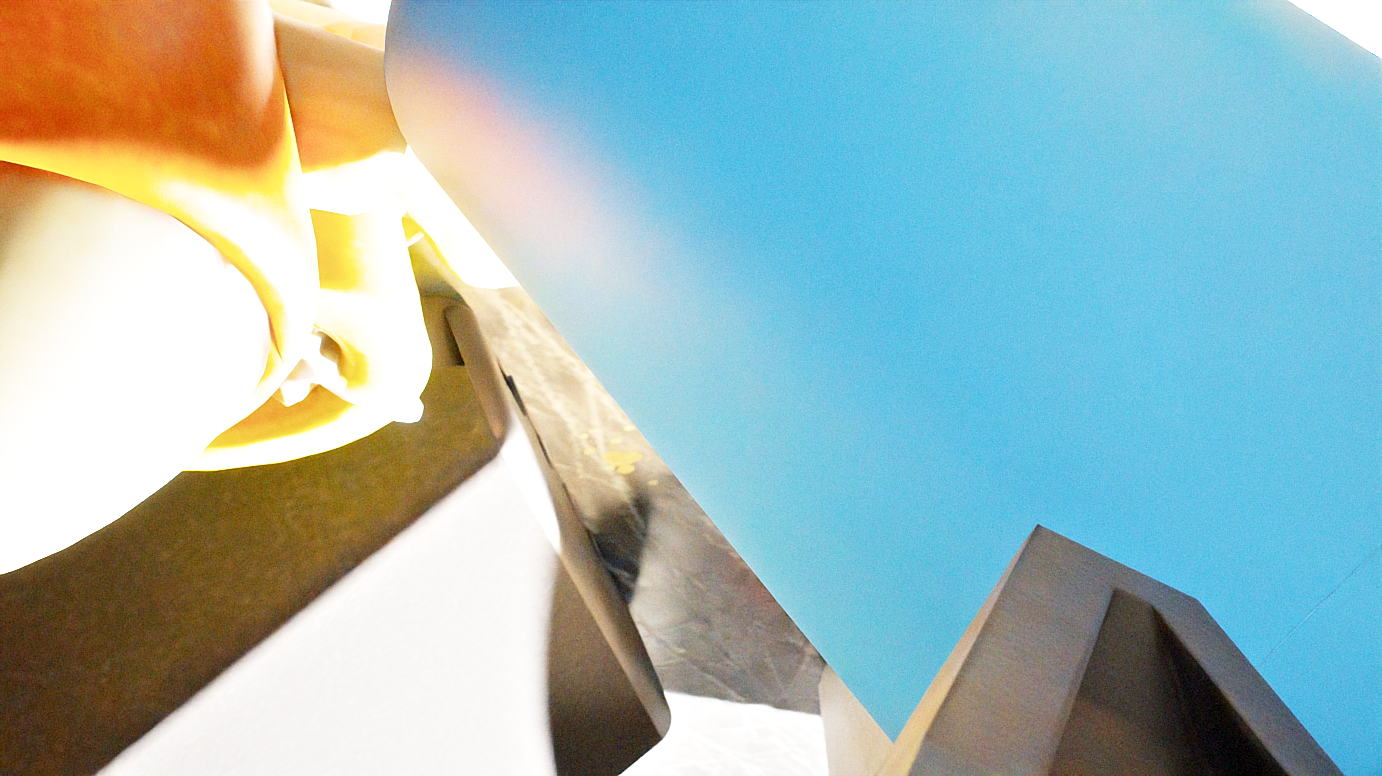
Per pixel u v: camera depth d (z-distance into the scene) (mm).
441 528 348
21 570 345
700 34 186
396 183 293
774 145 181
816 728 567
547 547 376
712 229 183
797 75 182
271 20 218
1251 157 176
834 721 505
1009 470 169
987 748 103
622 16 189
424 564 353
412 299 288
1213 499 163
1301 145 176
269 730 358
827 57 182
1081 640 123
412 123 210
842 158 179
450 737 404
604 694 436
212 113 191
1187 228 173
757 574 205
